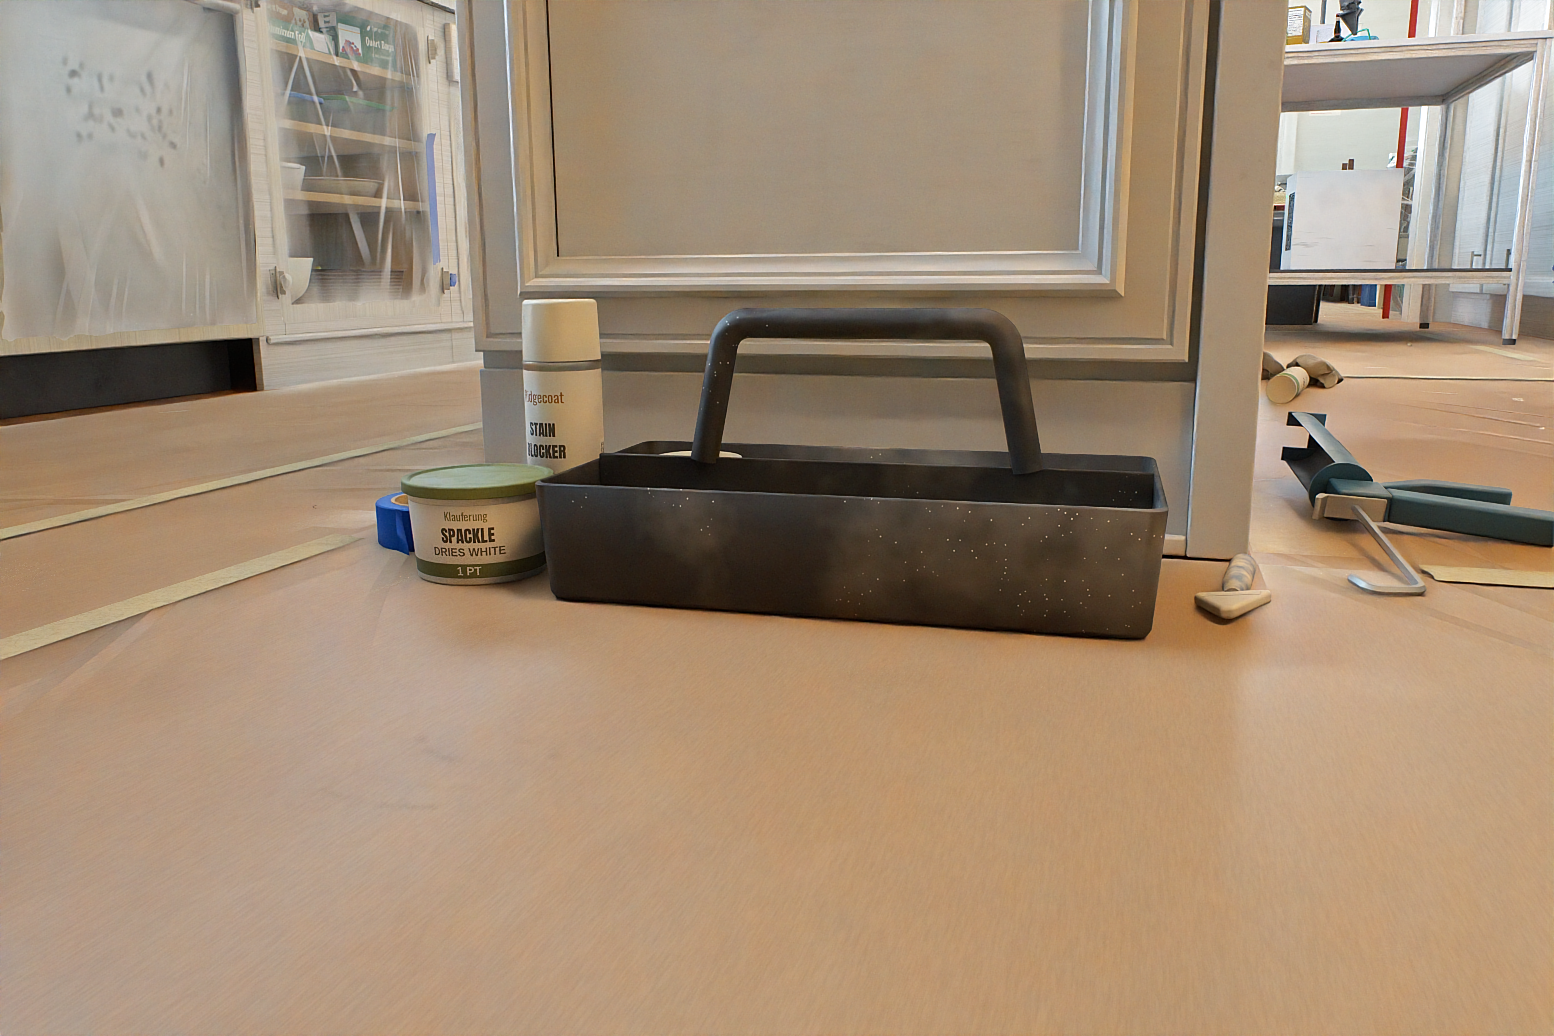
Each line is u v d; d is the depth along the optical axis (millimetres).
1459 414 1867
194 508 1175
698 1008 367
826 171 973
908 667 682
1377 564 919
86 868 456
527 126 1034
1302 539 1006
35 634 754
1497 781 525
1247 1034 352
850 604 768
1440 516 1000
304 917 420
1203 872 447
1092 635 733
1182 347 907
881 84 946
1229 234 882
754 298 1001
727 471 881
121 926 415
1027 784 525
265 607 816
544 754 562
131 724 603
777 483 873
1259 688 644
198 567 935
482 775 539
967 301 949
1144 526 705
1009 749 564
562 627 765
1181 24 865
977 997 371
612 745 572
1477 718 599
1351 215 3868
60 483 1317
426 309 2936
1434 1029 354
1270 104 858
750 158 990
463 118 1050
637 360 1065
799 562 770
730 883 442
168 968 390
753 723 599
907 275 960
